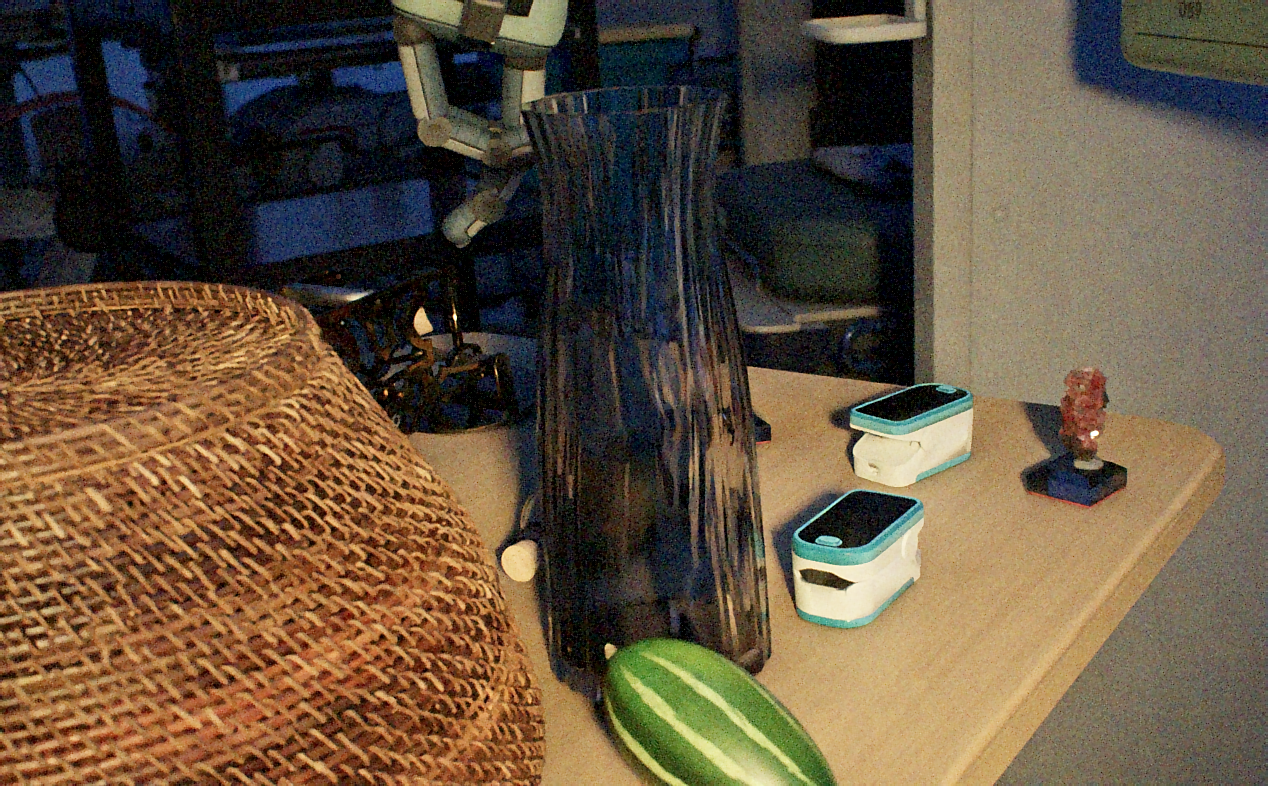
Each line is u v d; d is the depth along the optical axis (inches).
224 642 15.31
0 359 19.36
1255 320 62.04
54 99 154.55
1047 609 22.97
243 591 15.58
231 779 15.00
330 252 89.39
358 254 90.33
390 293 29.47
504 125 31.91
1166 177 59.23
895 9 146.04
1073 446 26.79
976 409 31.84
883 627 22.71
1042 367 60.49
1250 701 67.88
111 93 270.62
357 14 86.88
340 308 28.37
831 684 21.17
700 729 17.02
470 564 18.64
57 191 157.00
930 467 28.31
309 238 94.96
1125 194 59.05
